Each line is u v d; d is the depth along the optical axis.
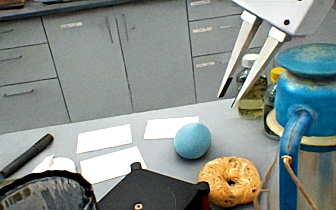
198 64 2.160
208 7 2.016
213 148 0.628
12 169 0.631
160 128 0.712
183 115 0.750
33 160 0.668
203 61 2.155
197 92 2.242
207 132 0.596
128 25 2.020
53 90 2.151
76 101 2.196
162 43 2.083
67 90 2.159
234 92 2.266
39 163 0.656
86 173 0.608
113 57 2.094
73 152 0.675
